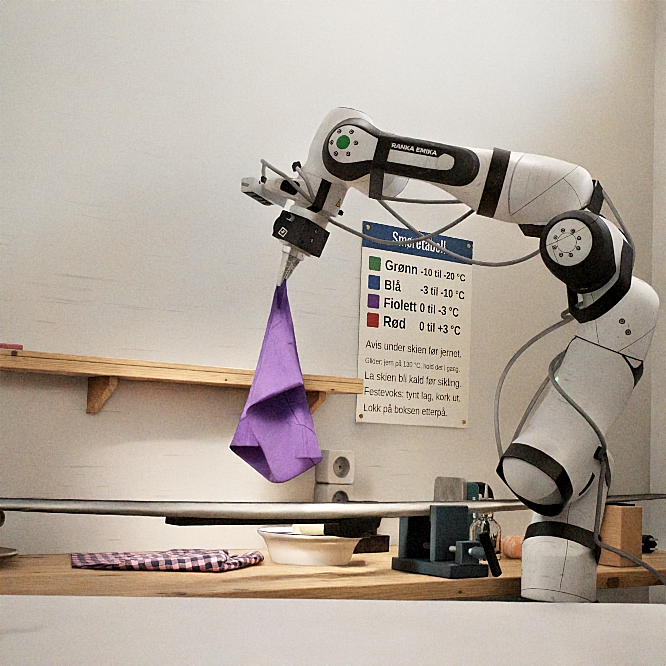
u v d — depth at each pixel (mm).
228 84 2123
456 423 2412
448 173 1756
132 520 1957
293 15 2221
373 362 2288
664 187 2830
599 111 2751
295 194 1918
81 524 1901
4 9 1872
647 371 2804
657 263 2827
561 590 1664
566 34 2695
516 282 2548
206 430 2054
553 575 1668
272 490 2131
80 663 495
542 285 2598
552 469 1614
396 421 2315
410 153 1779
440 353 2396
